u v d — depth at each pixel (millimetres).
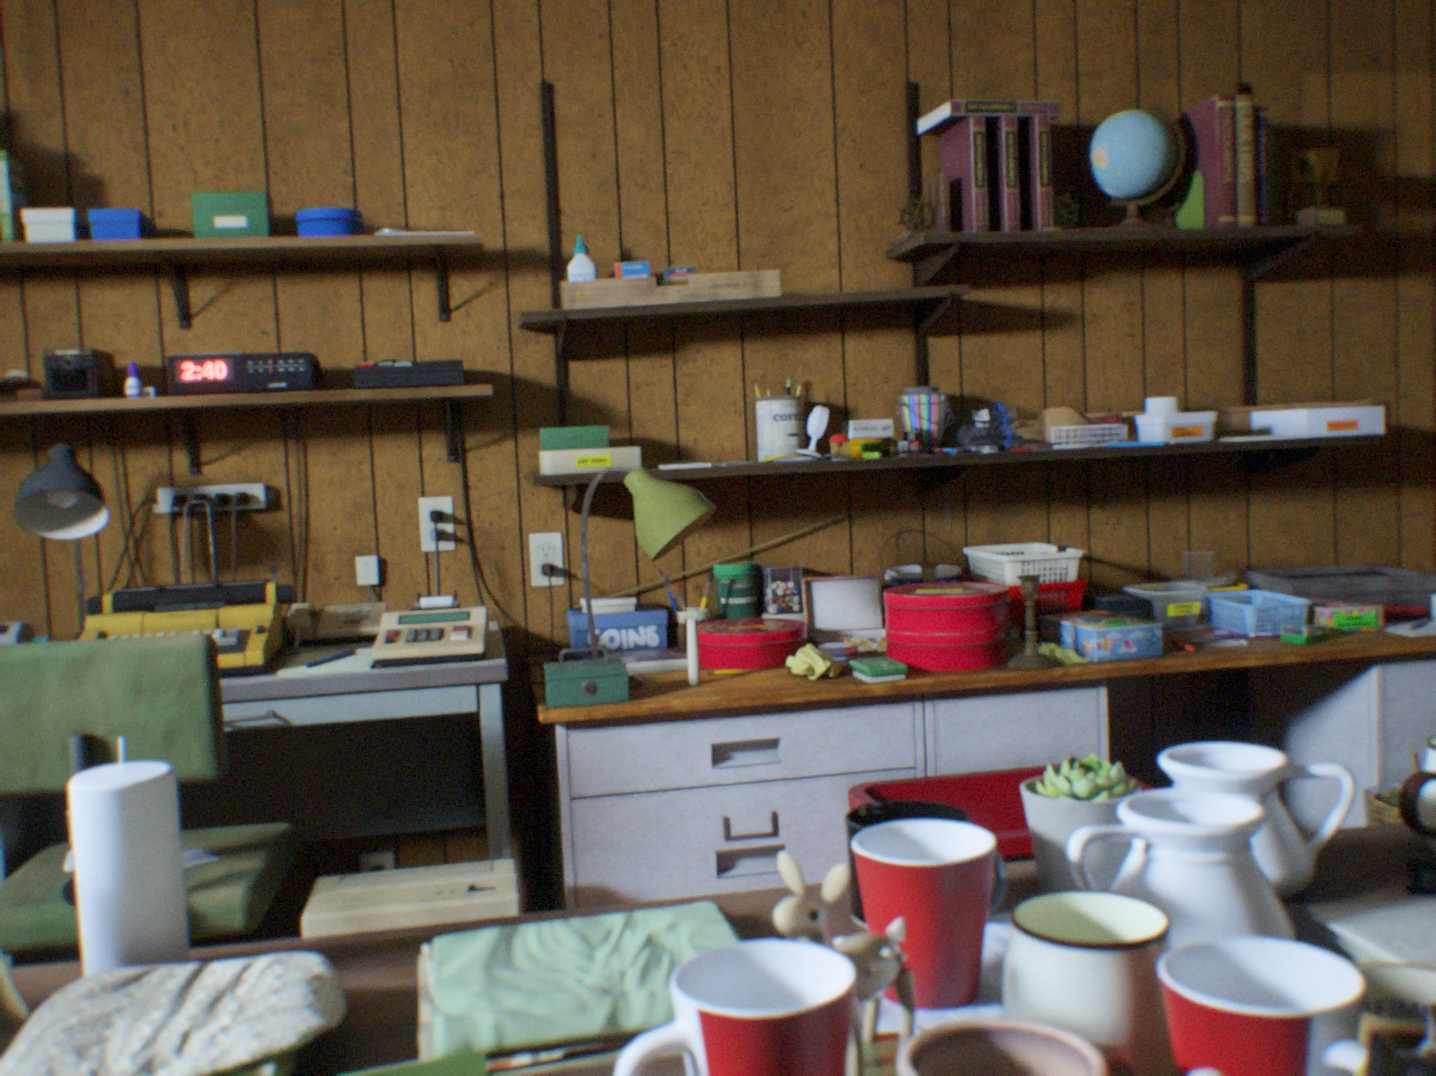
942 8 3092
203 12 2811
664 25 2982
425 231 2771
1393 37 3299
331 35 2859
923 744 2559
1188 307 3245
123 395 2830
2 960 908
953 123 2959
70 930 2000
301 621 2680
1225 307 3262
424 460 2947
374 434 2925
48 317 2794
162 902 944
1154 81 3194
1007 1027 650
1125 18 3171
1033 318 3177
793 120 3046
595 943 957
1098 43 3163
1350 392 3335
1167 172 3000
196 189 2830
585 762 2446
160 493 2820
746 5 3011
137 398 2587
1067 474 3216
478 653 2365
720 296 2834
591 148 2970
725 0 3002
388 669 2331
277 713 2309
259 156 2848
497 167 2937
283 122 2853
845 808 2540
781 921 717
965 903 845
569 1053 802
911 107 3081
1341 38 3273
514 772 3025
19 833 2332
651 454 3035
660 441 3037
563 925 991
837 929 1007
